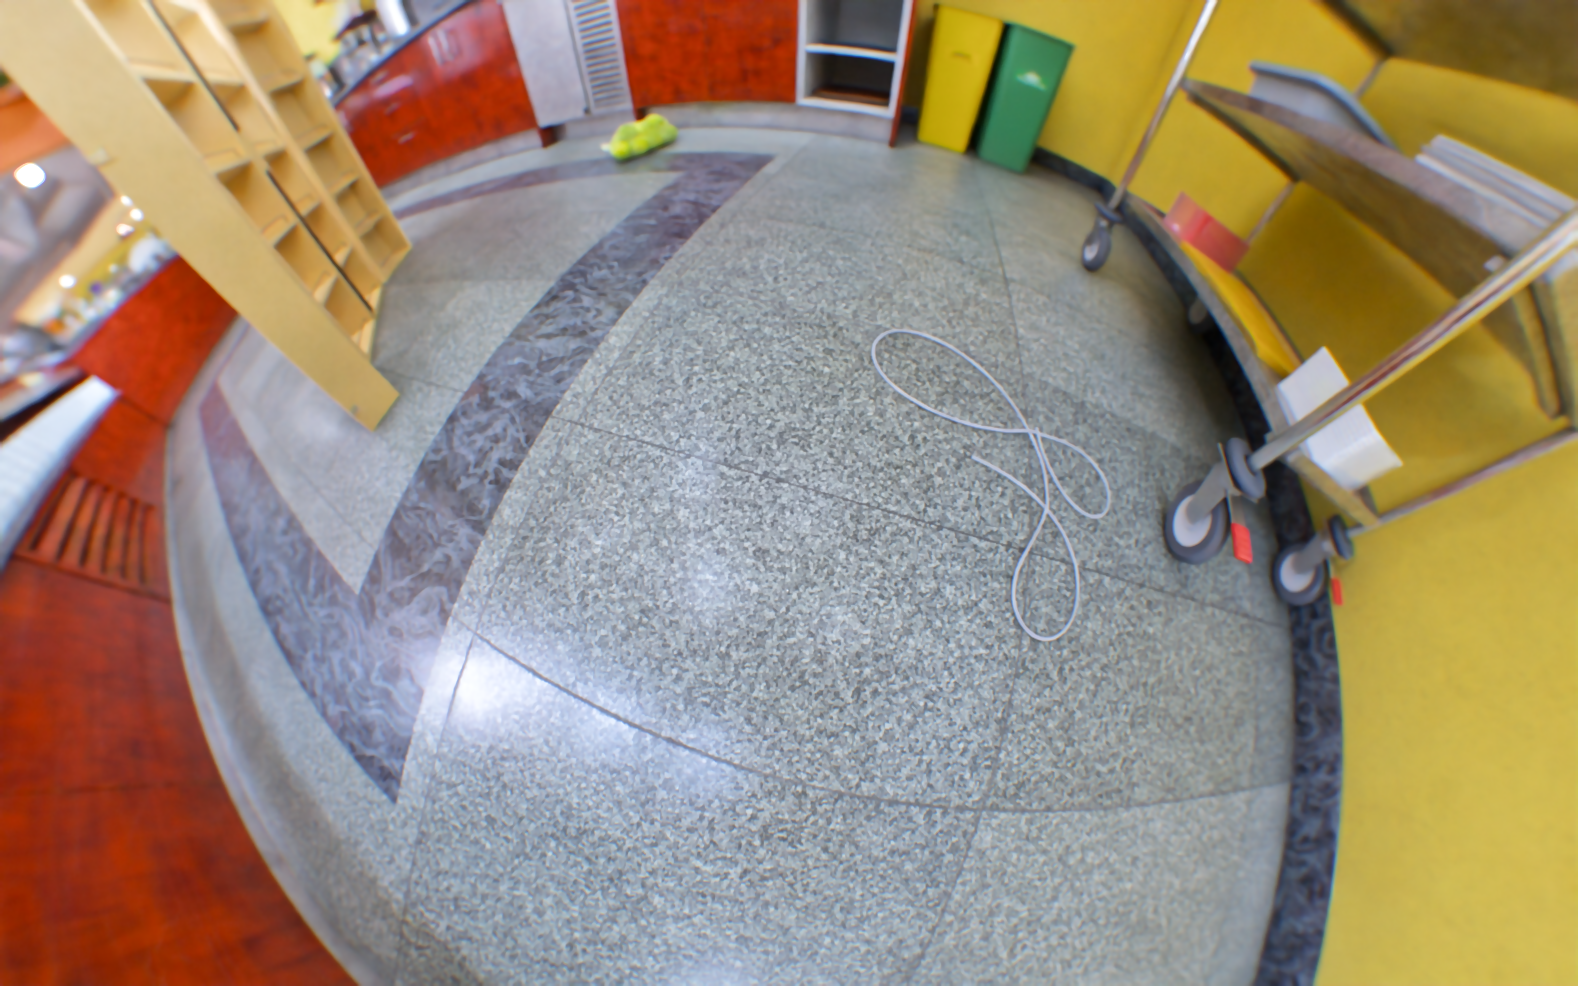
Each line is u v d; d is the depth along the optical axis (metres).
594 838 0.262
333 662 0.303
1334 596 0.196
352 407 0.425
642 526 0.415
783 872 0.254
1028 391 0.507
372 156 1.153
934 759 0.304
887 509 0.424
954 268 0.647
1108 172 1.050
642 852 0.259
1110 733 0.291
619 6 0.653
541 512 0.420
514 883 0.220
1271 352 0.267
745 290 0.592
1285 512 0.362
